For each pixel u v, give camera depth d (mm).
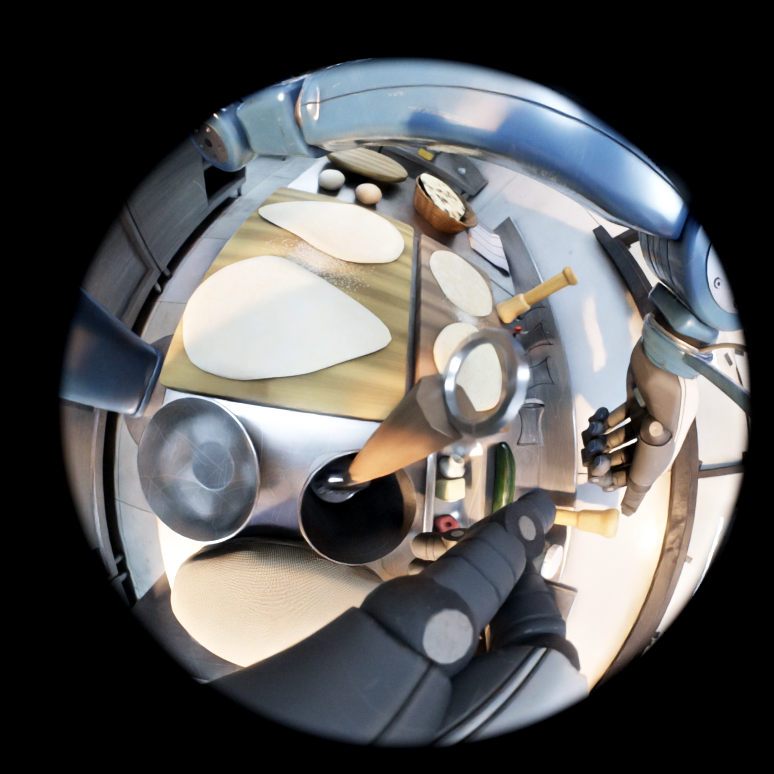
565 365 389
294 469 197
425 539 113
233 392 162
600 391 325
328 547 108
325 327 214
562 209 355
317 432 217
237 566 111
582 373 369
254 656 71
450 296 331
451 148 63
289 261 201
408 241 319
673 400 65
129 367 273
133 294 369
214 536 106
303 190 230
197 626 58
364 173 295
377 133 55
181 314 666
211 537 103
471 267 394
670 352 58
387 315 264
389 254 281
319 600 131
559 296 423
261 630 89
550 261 437
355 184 319
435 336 298
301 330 200
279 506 180
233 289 164
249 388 171
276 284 191
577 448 348
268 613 101
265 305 183
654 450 86
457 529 116
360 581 162
